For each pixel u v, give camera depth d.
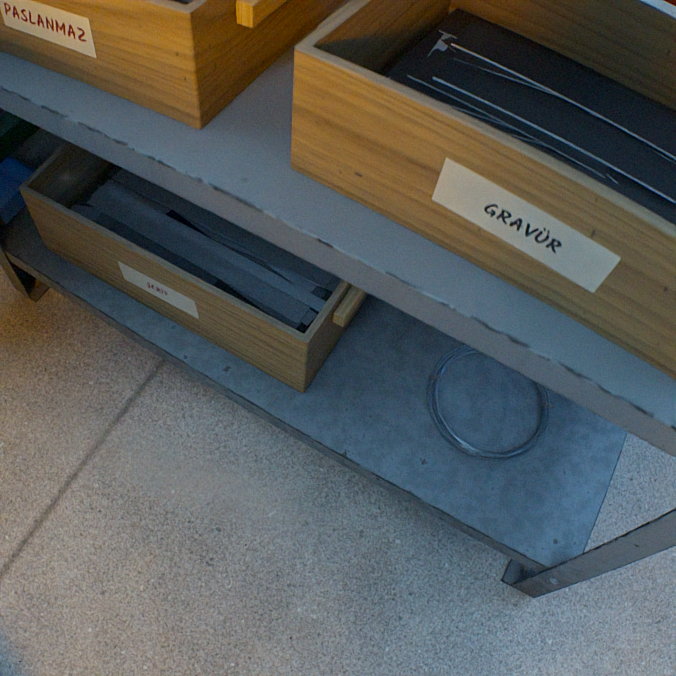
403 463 0.679
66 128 0.451
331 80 0.342
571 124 0.415
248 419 0.818
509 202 0.338
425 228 0.394
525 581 0.688
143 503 0.751
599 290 0.347
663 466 0.823
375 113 0.344
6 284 0.893
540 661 0.685
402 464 0.679
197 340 0.735
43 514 0.730
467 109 0.419
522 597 0.725
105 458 0.775
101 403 0.812
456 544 0.755
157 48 0.388
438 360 0.746
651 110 0.436
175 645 0.669
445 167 0.345
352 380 0.725
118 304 0.752
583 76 0.447
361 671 0.671
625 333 0.360
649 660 0.686
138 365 0.844
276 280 0.729
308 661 0.673
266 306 0.715
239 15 0.395
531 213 0.335
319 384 0.719
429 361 0.745
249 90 0.463
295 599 0.708
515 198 0.333
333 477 0.788
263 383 0.715
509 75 0.440
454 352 0.749
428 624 0.703
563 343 0.370
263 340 0.654
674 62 0.429
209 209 0.434
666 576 0.743
